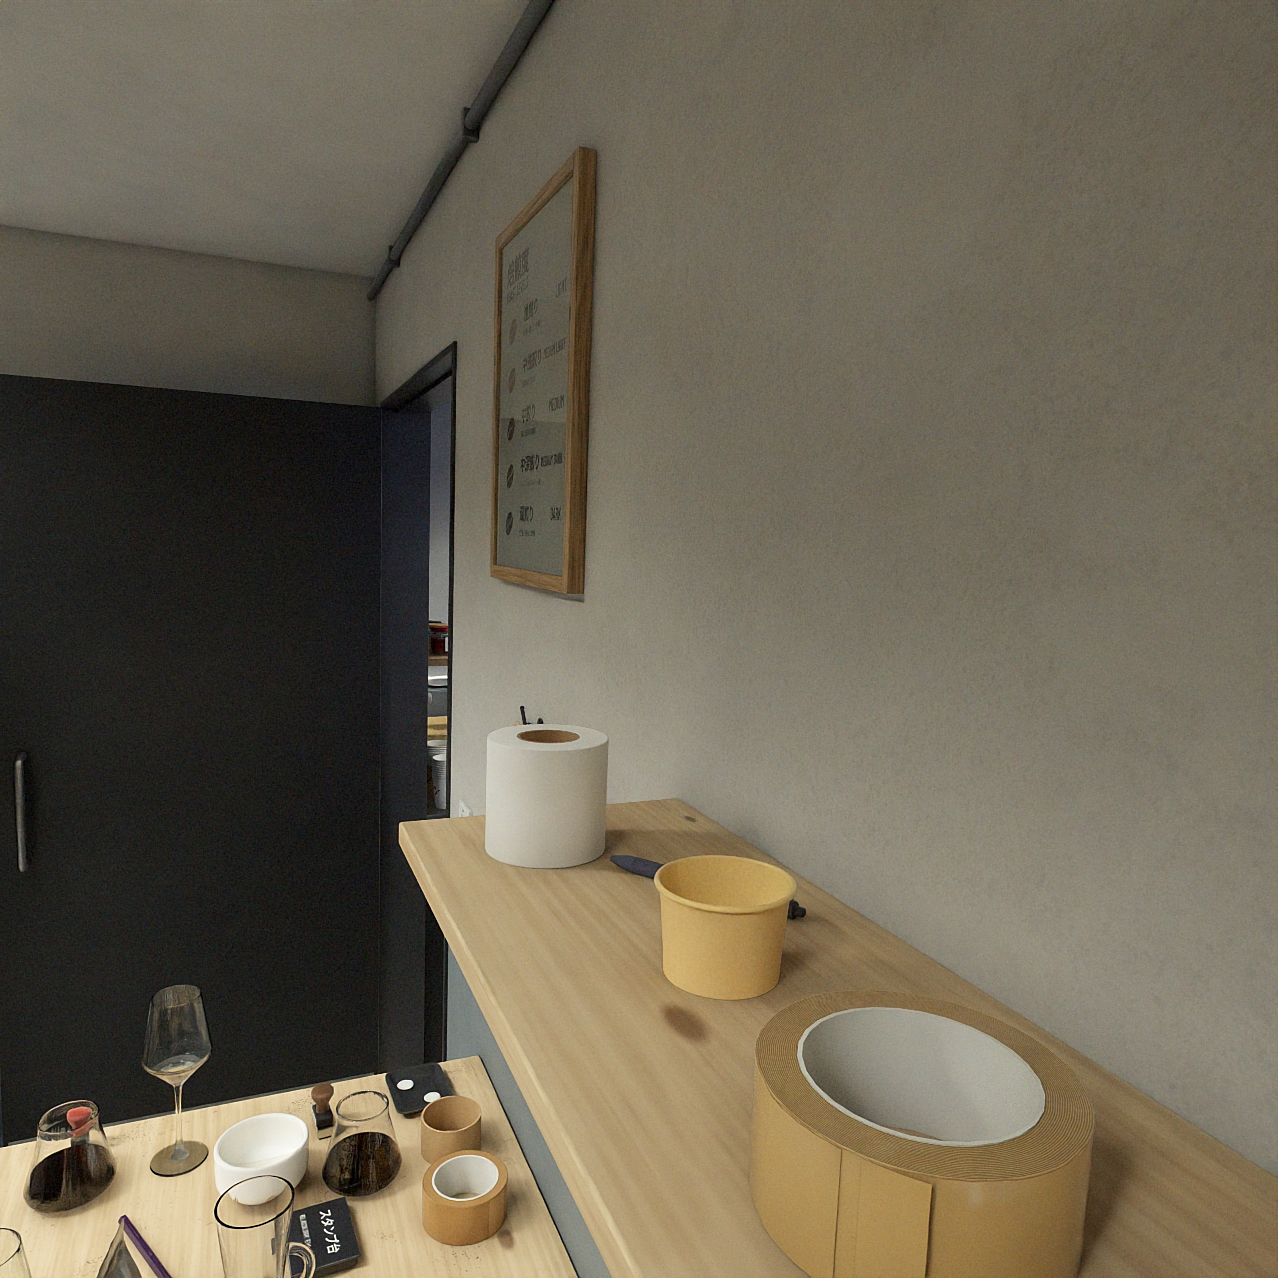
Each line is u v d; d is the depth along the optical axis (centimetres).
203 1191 116.8
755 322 67.6
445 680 360.8
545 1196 117.8
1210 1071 36.4
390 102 147.5
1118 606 39.9
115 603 219.9
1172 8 37.4
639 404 87.3
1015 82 44.9
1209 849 36.3
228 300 239.0
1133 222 39.1
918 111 51.3
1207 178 36.1
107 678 221.2
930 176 50.4
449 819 72.0
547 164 112.3
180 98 149.0
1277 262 33.7
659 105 82.5
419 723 256.4
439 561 471.1
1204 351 36.3
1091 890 41.4
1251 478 34.6
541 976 47.1
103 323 228.8
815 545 60.9
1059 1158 27.3
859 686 56.7
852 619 57.3
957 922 49.1
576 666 104.6
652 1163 33.4
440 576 472.2
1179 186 37.2
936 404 50.2
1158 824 38.3
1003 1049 33.1
